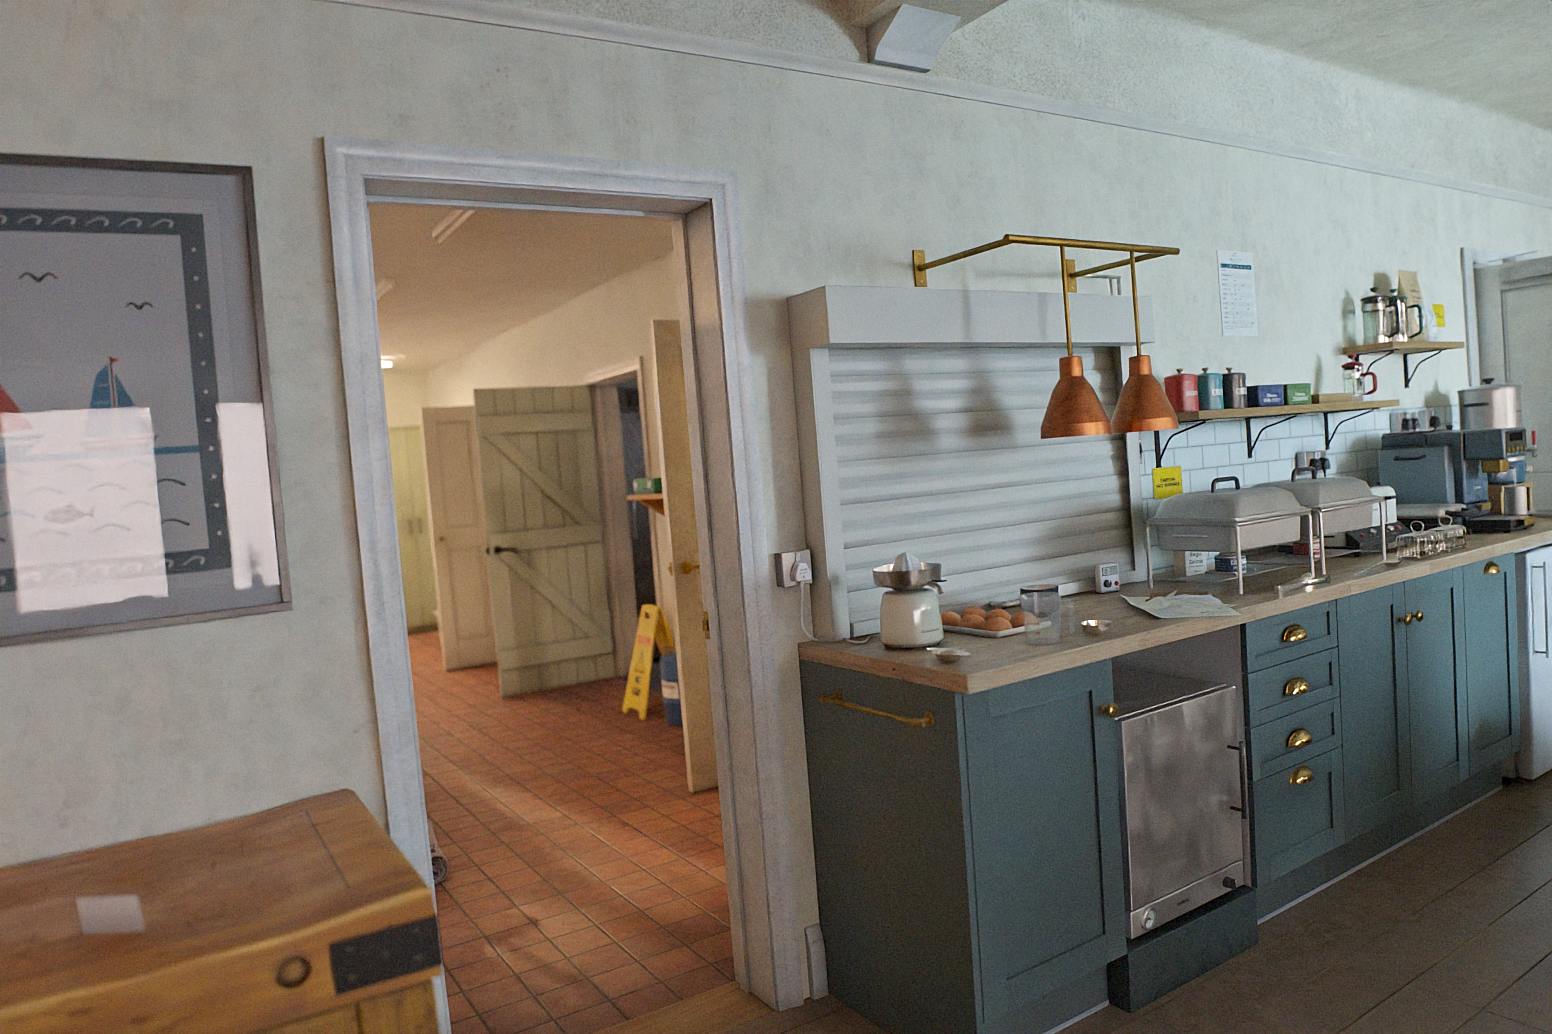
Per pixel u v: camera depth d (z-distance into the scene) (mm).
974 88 2876
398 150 2050
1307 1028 2242
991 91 2911
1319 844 2800
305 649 1973
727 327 2460
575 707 6177
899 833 2284
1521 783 3579
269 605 1907
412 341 8300
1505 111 4637
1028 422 2954
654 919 3125
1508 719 3455
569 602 6795
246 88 1917
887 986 2376
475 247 5252
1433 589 3146
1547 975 2335
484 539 7911
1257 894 2752
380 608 2031
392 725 2041
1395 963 2473
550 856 3725
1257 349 3621
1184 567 3157
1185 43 3424
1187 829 2504
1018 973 2189
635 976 2769
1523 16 3496
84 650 1777
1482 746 3348
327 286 1997
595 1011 2597
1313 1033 2220
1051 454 2990
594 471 6904
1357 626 2917
